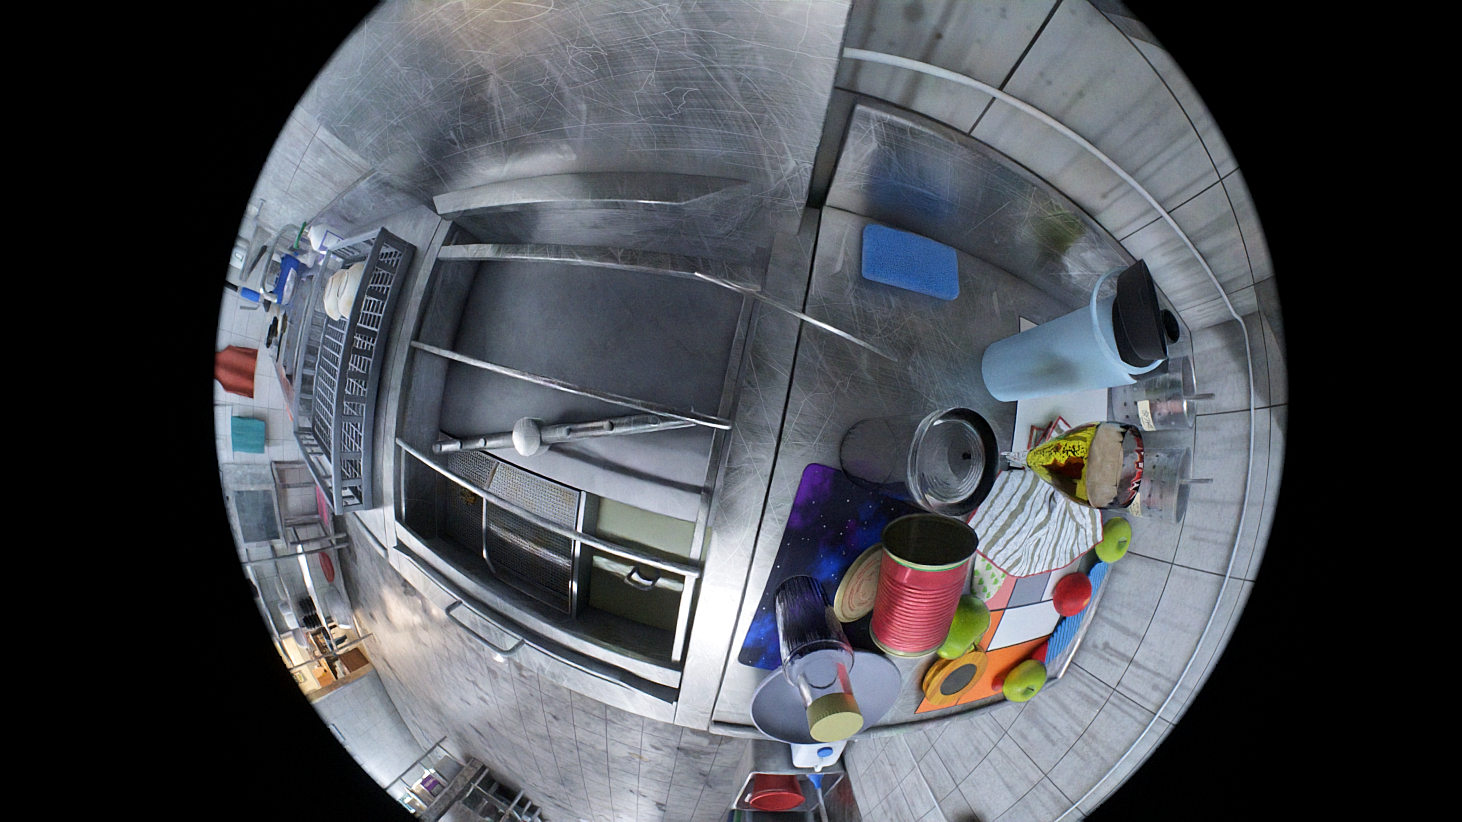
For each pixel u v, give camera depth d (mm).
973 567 302
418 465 370
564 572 428
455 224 356
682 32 112
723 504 310
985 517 297
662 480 415
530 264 444
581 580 413
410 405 335
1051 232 230
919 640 212
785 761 804
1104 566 286
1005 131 166
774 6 90
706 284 439
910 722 277
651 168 256
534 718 991
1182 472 172
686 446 419
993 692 276
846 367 323
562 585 426
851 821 443
